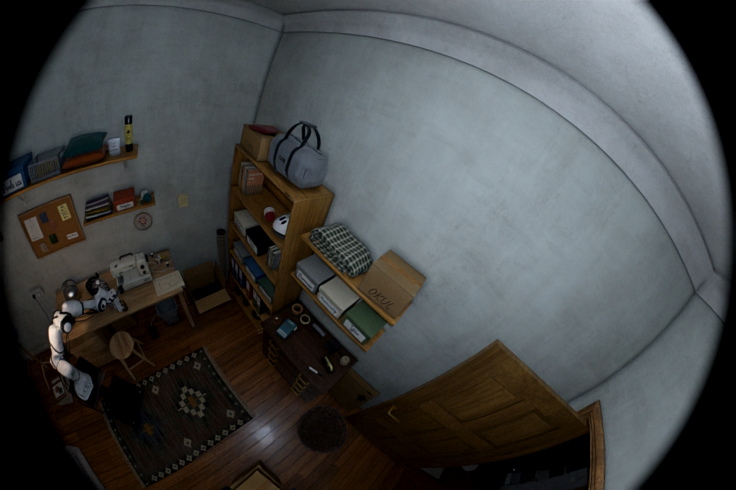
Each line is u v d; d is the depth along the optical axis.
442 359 1.210
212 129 1.411
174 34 0.615
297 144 1.129
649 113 0.174
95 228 0.844
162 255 1.563
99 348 0.771
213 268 2.251
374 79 0.967
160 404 1.043
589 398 0.580
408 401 1.160
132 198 0.996
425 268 1.123
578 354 0.679
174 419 1.028
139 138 0.905
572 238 0.651
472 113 0.769
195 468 0.778
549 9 0.199
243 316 2.303
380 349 1.514
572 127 0.531
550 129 0.595
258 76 1.392
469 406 0.888
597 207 0.549
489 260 0.911
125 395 0.834
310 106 1.265
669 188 0.241
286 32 1.188
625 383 0.399
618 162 0.429
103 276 1.006
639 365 0.371
